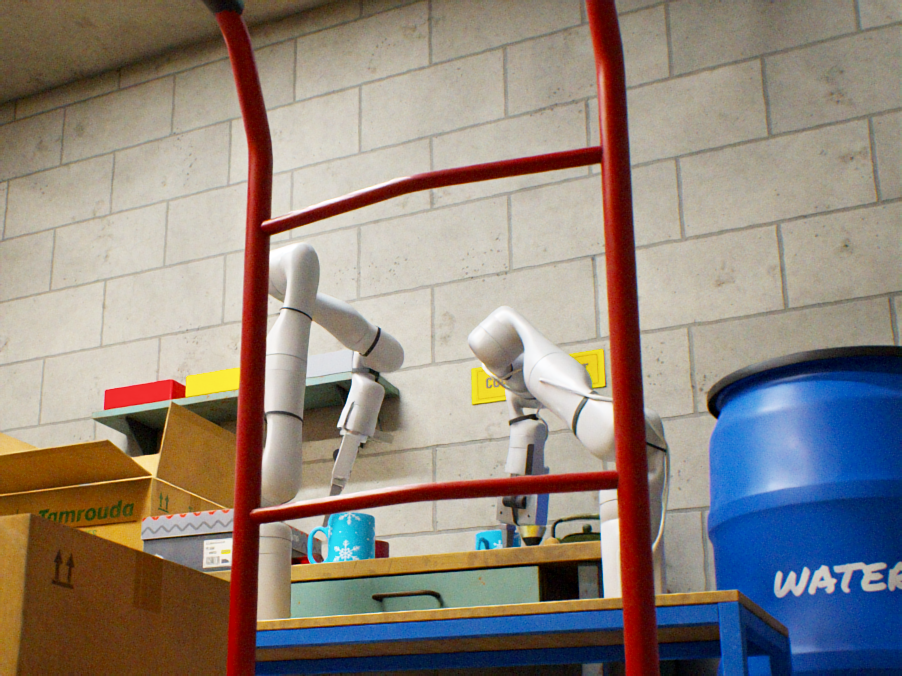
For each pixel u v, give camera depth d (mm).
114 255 3835
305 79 3662
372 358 2649
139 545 2869
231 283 3594
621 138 1105
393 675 3046
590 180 3143
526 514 2637
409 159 3416
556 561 2287
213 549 2676
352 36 3621
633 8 3213
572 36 3276
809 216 2859
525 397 2653
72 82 4123
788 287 2840
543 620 1849
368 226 3423
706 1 3121
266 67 3744
